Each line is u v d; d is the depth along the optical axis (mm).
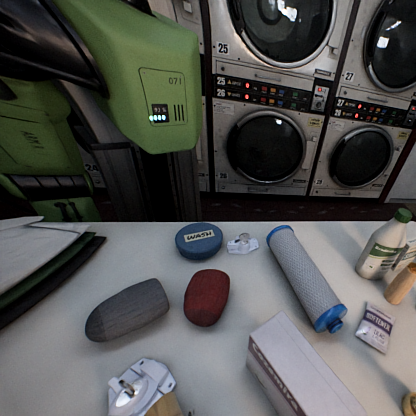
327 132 1913
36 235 439
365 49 1564
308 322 462
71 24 400
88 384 339
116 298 369
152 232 548
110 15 404
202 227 553
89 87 427
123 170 669
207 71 1457
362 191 2431
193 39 478
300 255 501
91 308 400
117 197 698
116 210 744
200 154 1728
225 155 1820
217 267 514
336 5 1366
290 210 2150
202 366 365
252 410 338
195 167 823
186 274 484
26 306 389
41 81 415
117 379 322
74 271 432
